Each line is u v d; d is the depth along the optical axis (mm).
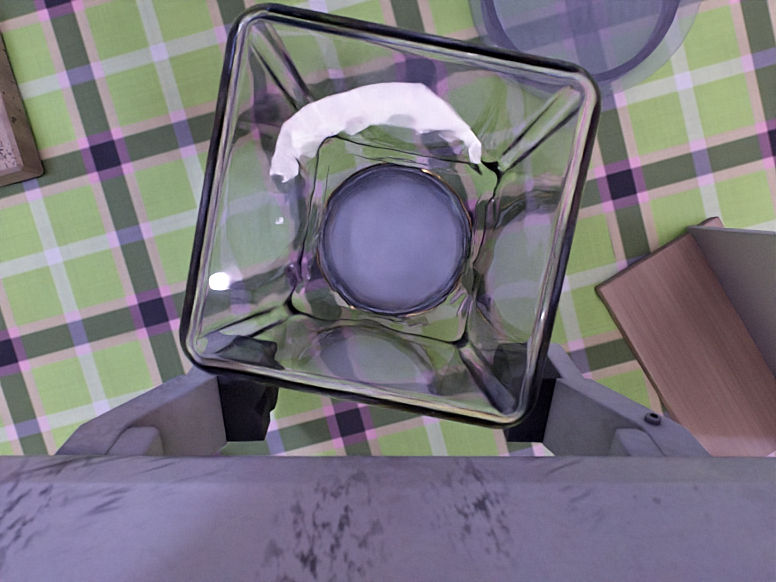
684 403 190
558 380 95
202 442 93
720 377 189
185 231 193
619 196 191
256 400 96
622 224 192
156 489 55
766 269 146
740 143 189
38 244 194
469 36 187
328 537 50
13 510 52
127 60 189
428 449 199
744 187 190
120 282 195
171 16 187
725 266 173
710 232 169
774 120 188
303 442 199
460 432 198
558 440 98
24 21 188
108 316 196
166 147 191
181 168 191
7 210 193
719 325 188
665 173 190
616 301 188
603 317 194
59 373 198
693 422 191
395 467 60
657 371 189
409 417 198
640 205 191
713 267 184
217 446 97
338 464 61
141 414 79
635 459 63
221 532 50
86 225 193
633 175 190
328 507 54
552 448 100
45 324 196
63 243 194
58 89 190
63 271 195
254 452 199
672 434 78
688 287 187
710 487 58
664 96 188
